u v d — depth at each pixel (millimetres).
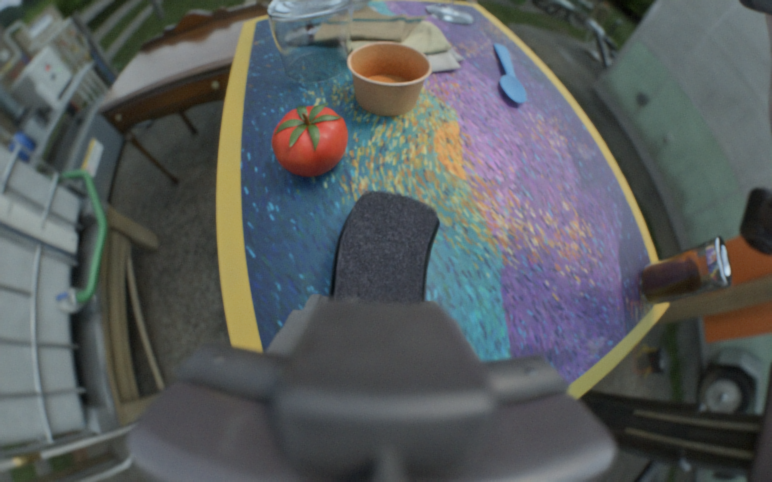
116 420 427
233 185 191
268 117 216
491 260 185
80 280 560
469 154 216
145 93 591
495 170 213
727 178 782
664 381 1015
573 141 242
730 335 378
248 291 166
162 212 1188
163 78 572
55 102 489
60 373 282
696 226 1216
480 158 216
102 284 619
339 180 197
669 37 831
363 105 219
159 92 613
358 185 197
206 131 1397
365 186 197
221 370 53
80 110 940
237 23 690
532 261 188
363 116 221
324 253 178
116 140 1187
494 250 188
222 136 208
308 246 179
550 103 261
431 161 210
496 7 2497
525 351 164
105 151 1066
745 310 312
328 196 192
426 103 233
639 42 1174
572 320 174
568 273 187
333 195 193
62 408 227
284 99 225
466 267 182
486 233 192
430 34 254
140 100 605
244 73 242
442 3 344
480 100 244
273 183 193
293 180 195
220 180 192
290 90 230
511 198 205
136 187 1227
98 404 411
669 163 1407
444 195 200
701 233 1164
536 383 56
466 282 179
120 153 1313
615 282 188
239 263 172
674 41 804
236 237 178
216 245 1160
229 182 192
